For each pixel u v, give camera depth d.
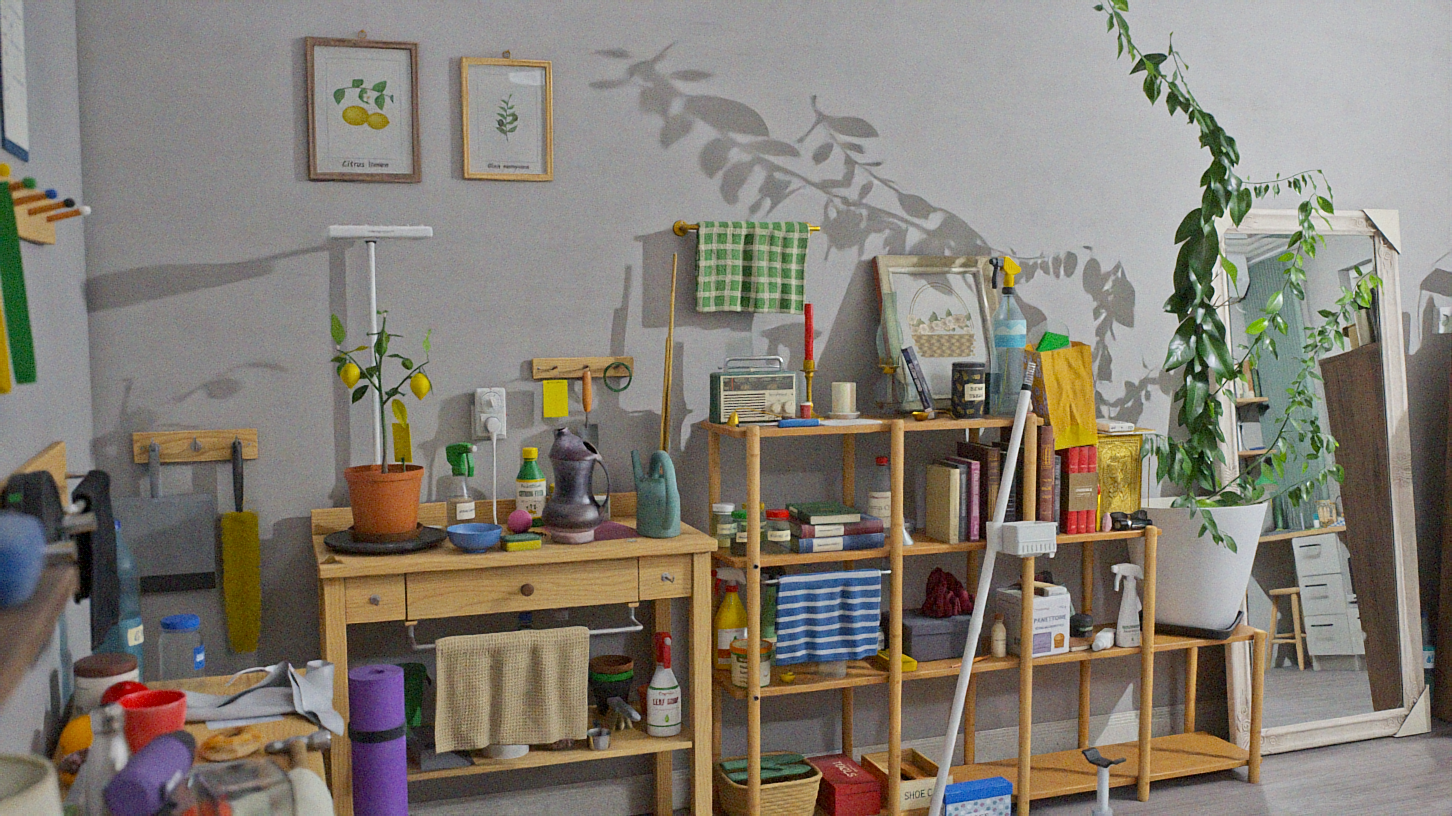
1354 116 4.093
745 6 3.412
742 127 3.438
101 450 2.999
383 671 2.676
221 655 3.124
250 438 3.089
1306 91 4.023
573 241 3.318
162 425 3.038
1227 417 3.899
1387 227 4.099
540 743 2.908
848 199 3.553
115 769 1.703
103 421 2.996
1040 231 3.756
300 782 1.959
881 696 3.716
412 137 3.158
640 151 3.354
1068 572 3.885
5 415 1.972
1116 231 3.840
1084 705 3.792
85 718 2.098
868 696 3.702
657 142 3.367
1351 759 3.847
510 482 3.317
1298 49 4.000
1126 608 3.524
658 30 3.342
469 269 3.239
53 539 1.845
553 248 3.303
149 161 2.981
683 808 3.529
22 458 2.099
